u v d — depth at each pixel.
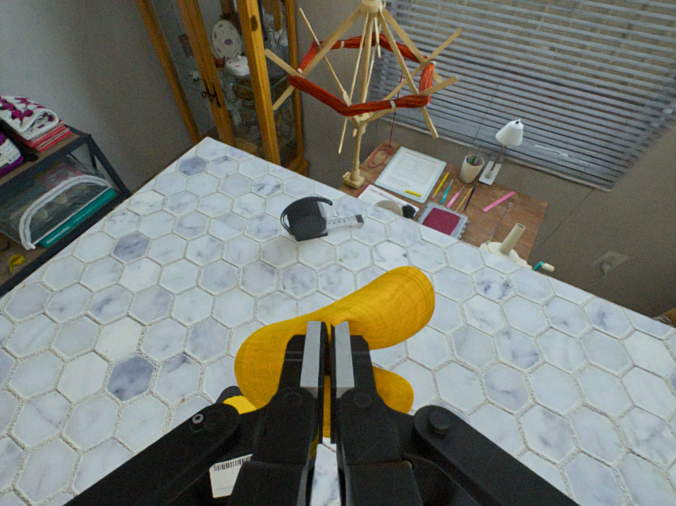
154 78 1.752
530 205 1.175
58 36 1.321
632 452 0.416
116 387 0.452
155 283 0.546
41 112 1.074
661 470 0.405
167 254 0.579
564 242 1.443
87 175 1.262
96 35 1.436
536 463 0.408
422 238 0.608
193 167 0.711
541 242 1.502
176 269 0.562
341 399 0.085
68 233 1.281
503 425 0.431
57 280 0.546
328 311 0.129
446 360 0.479
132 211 0.636
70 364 0.469
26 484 0.388
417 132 1.402
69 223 1.271
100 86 1.533
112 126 1.659
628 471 0.404
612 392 0.457
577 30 0.903
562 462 0.408
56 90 1.388
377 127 1.483
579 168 1.157
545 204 1.178
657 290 1.391
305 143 1.783
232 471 0.076
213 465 0.072
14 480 0.391
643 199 1.159
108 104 1.598
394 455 0.070
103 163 1.270
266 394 0.165
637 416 0.440
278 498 0.057
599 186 1.160
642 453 0.415
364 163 1.293
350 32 1.234
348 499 0.065
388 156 1.319
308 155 1.841
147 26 1.316
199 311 0.518
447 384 0.460
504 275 0.564
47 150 1.129
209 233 0.608
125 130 1.727
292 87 0.875
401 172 1.258
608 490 0.393
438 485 0.076
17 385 0.451
